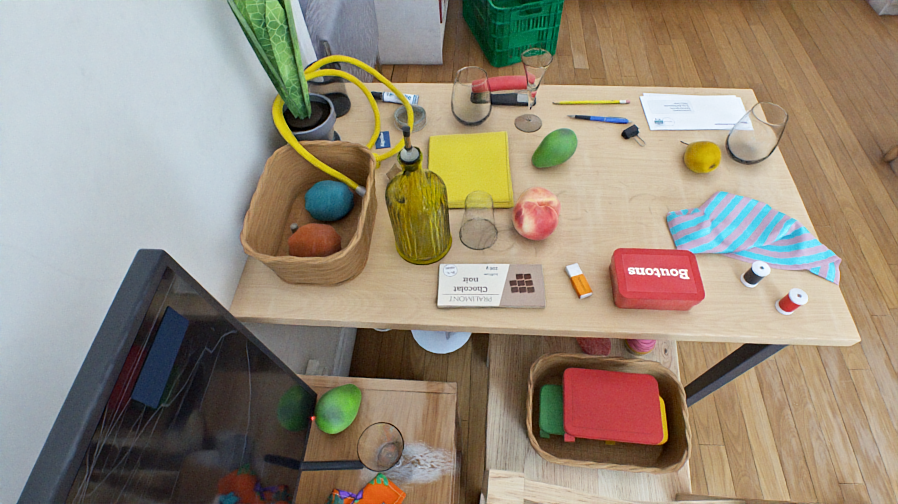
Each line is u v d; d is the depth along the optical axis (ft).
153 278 1.141
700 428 4.403
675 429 2.835
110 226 1.702
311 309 2.531
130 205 1.799
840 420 4.387
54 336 1.480
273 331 3.120
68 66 1.493
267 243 2.621
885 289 5.119
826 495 4.045
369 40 5.591
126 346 1.055
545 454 2.660
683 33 7.835
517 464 2.930
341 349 4.562
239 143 2.602
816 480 4.115
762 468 4.190
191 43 2.134
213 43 2.309
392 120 3.325
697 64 7.369
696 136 3.144
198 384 1.337
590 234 2.737
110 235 1.703
